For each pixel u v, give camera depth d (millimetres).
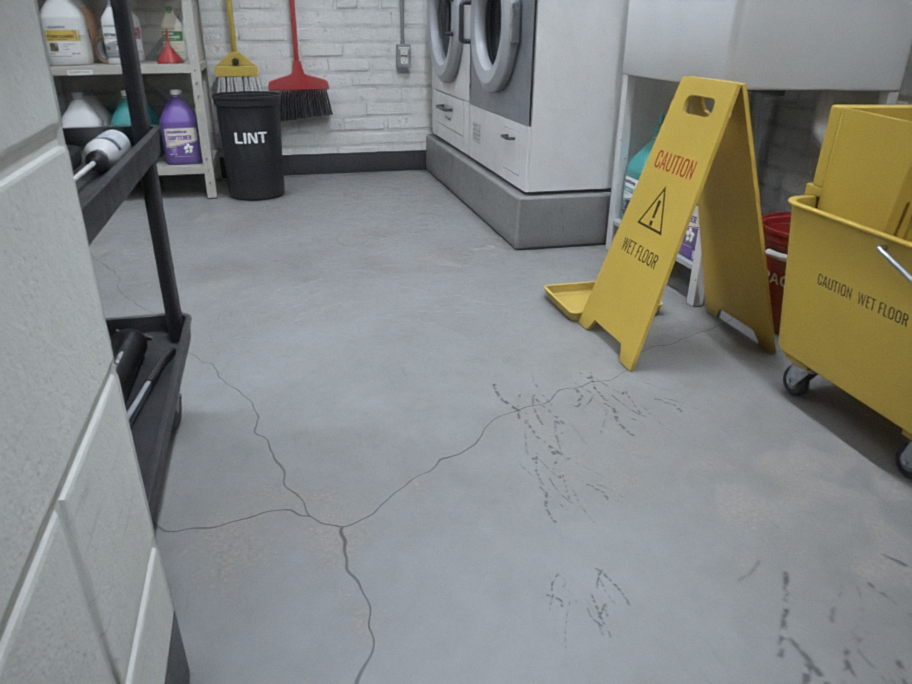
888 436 1276
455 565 962
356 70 3252
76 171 952
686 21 1729
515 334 1678
